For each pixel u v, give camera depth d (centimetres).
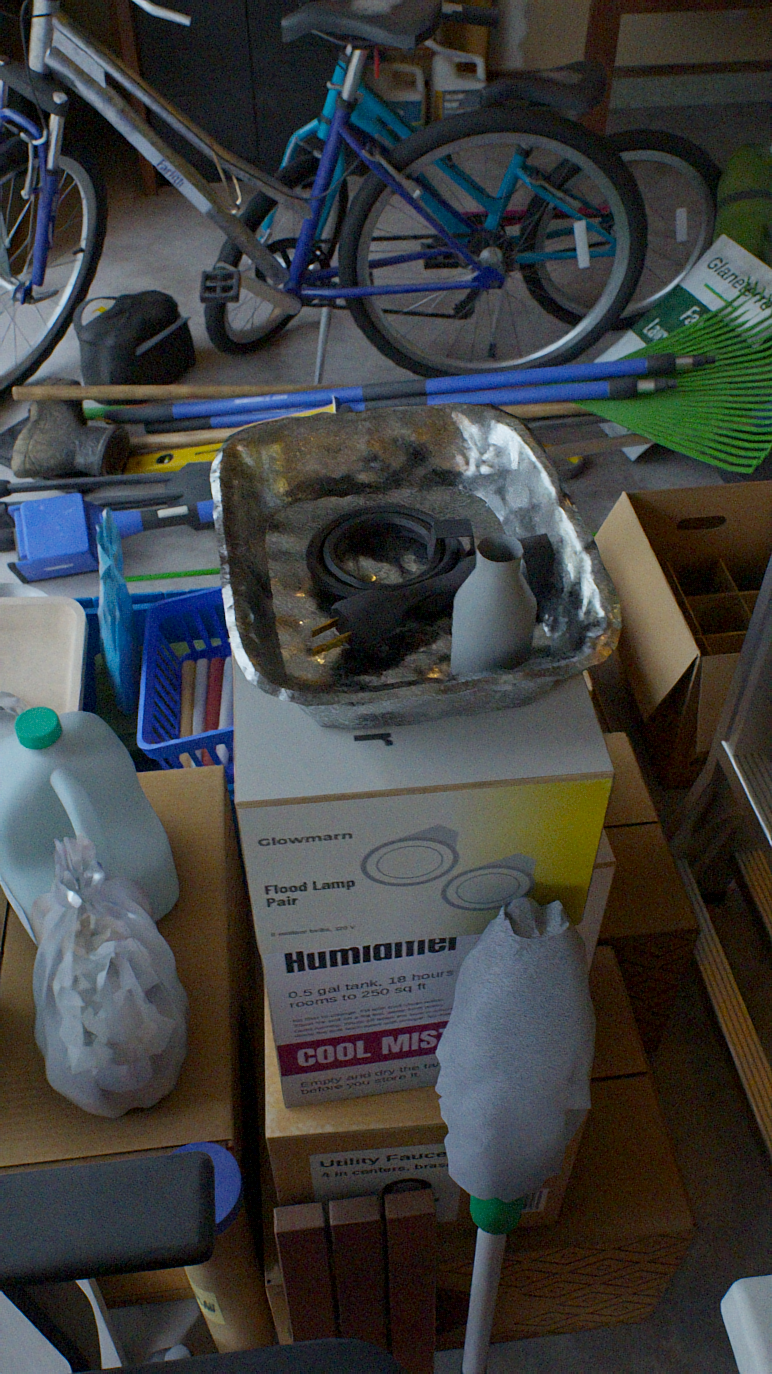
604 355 251.7
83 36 197.9
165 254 318.4
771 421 210.2
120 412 247.0
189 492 219.5
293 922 61.8
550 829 58.1
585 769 55.3
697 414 217.0
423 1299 100.0
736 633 183.4
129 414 246.5
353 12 195.0
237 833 144.5
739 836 142.0
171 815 124.3
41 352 265.8
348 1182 91.5
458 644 56.8
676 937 126.0
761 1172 136.0
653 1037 143.6
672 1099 142.5
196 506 211.1
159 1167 72.6
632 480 238.8
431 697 55.2
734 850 146.4
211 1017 106.9
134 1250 69.1
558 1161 76.0
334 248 277.9
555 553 61.9
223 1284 101.8
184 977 109.9
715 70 396.8
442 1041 67.9
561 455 217.5
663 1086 143.7
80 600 165.1
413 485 71.2
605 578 57.7
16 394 231.3
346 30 196.2
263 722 57.7
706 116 395.8
